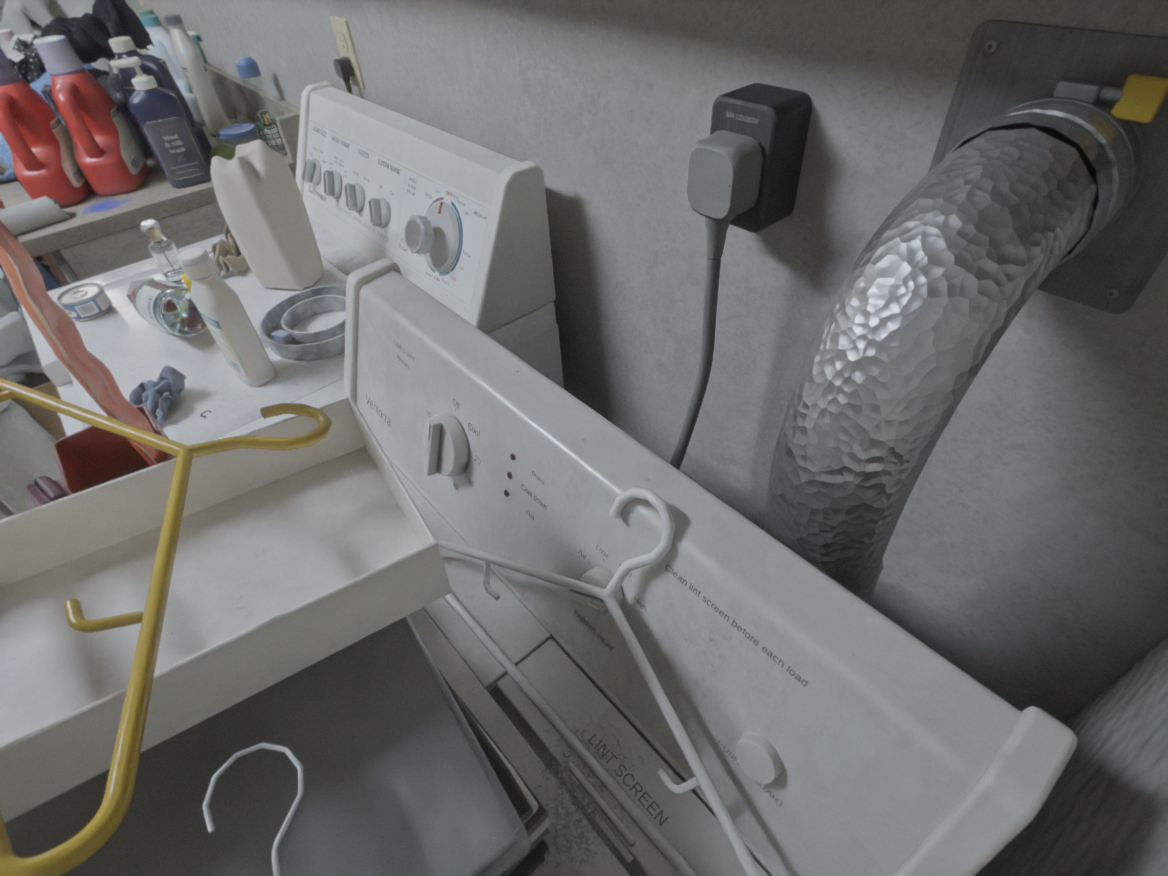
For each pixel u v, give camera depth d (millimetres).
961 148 402
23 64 1513
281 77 1530
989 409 567
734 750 422
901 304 359
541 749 505
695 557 413
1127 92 374
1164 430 470
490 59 872
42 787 295
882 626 363
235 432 784
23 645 362
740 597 391
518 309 928
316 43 1281
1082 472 531
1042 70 420
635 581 460
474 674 529
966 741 317
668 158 712
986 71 444
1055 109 384
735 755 422
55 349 402
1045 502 569
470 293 905
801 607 377
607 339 991
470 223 883
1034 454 556
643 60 672
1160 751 387
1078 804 457
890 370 367
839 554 462
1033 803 289
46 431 1147
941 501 656
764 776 395
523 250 879
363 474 461
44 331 389
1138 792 375
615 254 871
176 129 1377
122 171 1415
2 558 383
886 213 551
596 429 501
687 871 411
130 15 1472
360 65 1180
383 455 406
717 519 428
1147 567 529
